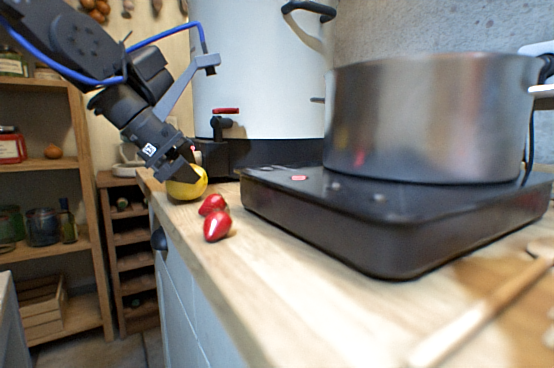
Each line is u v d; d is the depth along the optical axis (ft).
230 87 1.867
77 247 3.972
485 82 0.921
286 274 0.805
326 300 0.686
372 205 0.750
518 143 1.031
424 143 0.983
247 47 1.790
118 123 1.316
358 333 0.577
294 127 1.949
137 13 4.622
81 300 4.813
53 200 4.526
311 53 1.907
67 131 4.449
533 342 0.557
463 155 0.971
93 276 5.030
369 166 1.093
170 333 2.640
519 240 1.053
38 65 3.745
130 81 1.357
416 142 0.990
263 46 1.787
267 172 1.246
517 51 1.744
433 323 0.607
